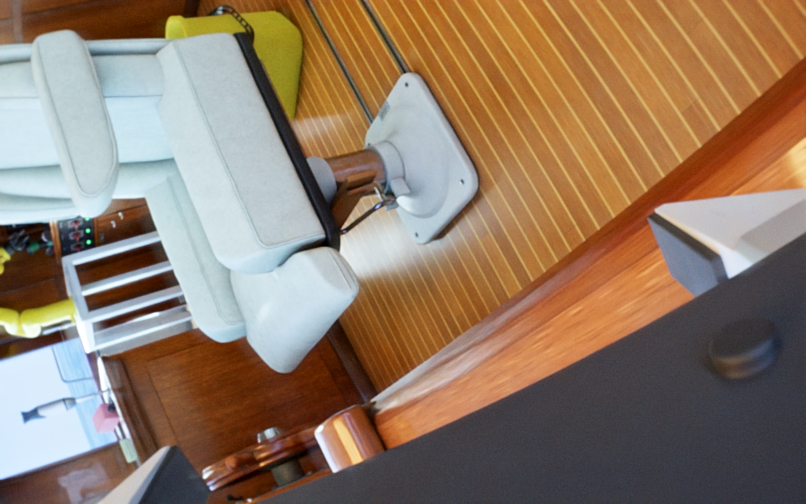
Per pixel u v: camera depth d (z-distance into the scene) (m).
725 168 0.208
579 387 0.059
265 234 1.302
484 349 0.347
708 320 0.058
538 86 1.478
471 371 0.359
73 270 3.121
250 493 2.173
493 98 1.612
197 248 1.711
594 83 1.344
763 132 0.199
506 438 0.058
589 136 1.395
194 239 1.718
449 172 1.773
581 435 0.053
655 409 0.050
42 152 1.536
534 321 0.307
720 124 1.122
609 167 1.372
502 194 1.678
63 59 1.243
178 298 4.241
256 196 1.333
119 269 4.092
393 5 1.839
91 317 3.045
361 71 2.066
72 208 1.718
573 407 0.057
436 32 1.719
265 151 1.392
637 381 0.055
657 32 1.178
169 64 1.424
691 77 1.146
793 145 0.182
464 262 1.884
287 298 1.407
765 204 0.090
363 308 2.467
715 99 1.116
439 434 0.064
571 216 1.502
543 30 1.417
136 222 3.954
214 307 1.659
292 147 1.447
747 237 0.077
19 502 3.159
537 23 1.425
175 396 2.281
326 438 0.484
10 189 1.576
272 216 1.326
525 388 0.064
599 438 0.051
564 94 1.421
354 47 2.063
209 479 1.572
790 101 0.188
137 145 1.640
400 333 2.288
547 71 1.443
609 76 1.306
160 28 3.179
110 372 2.223
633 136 1.298
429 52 1.766
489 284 1.815
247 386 2.402
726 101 1.097
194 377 2.348
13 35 2.637
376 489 0.060
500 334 0.334
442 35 1.703
